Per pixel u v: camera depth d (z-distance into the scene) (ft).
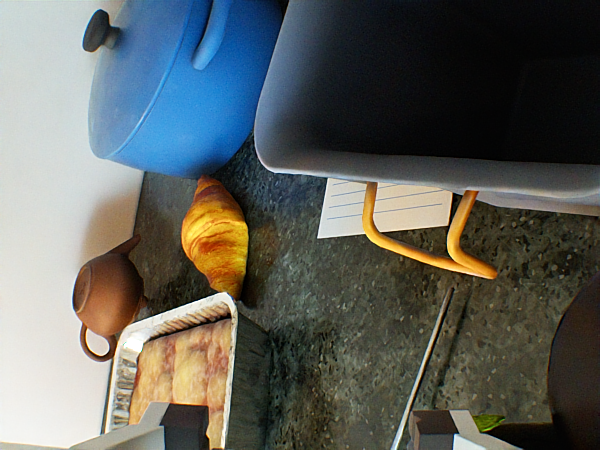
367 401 1.420
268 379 1.700
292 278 1.758
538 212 1.200
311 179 1.808
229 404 1.558
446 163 0.768
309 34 1.102
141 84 1.963
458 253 0.771
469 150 1.238
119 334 2.571
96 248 2.625
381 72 1.147
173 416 0.560
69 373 2.471
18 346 2.385
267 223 1.925
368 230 0.892
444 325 1.309
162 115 1.977
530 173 0.653
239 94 2.039
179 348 1.919
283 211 1.875
